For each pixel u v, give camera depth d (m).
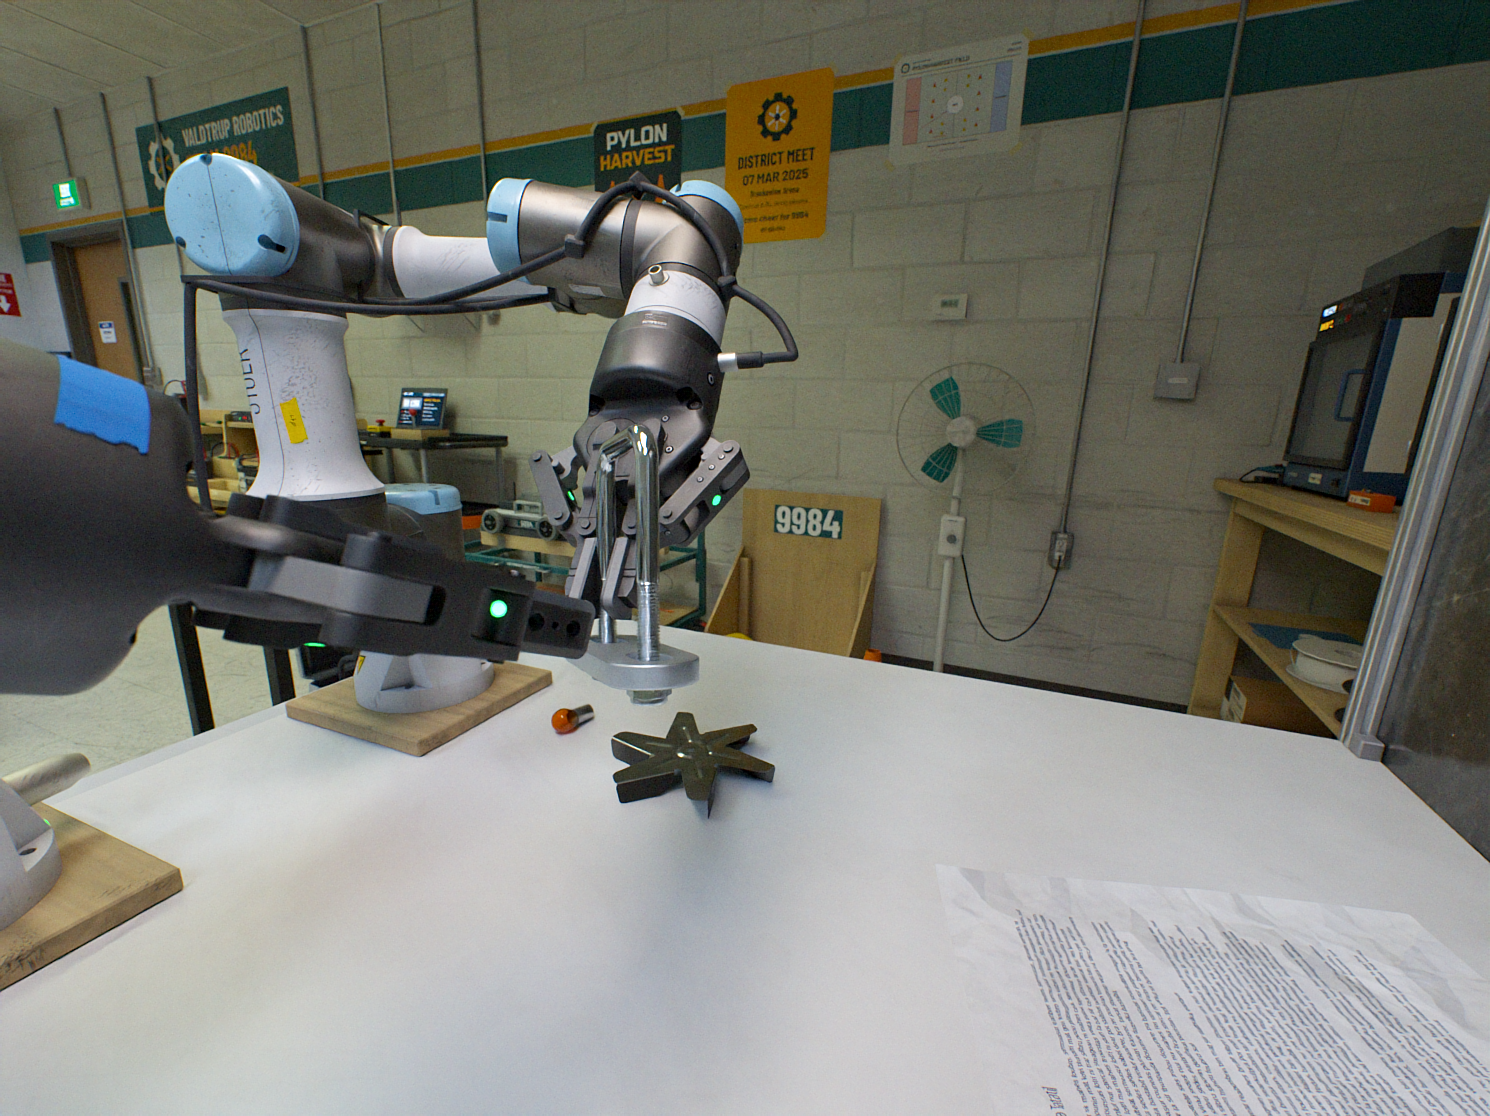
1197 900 0.407
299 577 0.144
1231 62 1.826
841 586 2.631
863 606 2.430
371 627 0.139
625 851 0.441
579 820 0.473
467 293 0.425
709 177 2.531
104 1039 0.301
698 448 0.343
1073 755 0.588
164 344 4.266
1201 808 0.512
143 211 4.054
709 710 0.656
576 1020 0.317
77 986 0.327
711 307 0.387
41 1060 0.290
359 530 0.175
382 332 3.432
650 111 2.572
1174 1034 0.319
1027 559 2.347
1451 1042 0.319
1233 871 0.440
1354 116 1.763
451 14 2.850
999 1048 0.309
